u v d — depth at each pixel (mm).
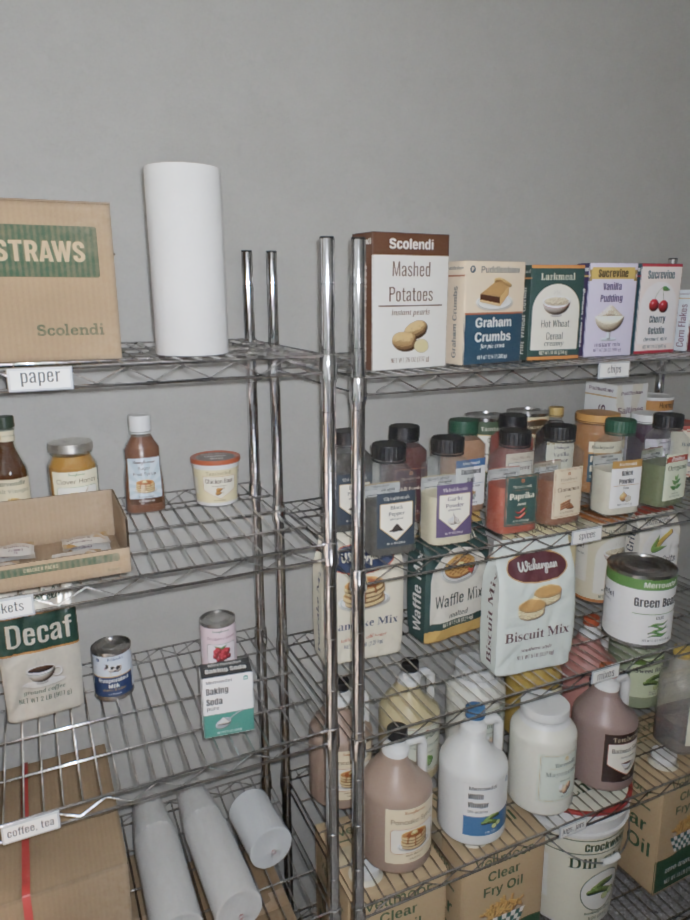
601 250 1890
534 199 1764
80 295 996
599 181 1838
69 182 1318
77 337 1007
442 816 1575
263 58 1418
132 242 1387
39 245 963
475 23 1596
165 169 1017
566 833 1611
